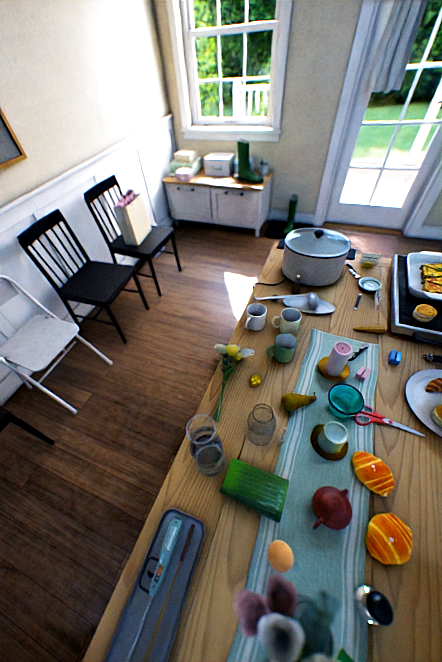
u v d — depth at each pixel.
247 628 0.457
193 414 1.752
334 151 2.540
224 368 1.000
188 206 3.055
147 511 1.424
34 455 1.660
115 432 1.713
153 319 2.336
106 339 2.230
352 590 0.651
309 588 0.658
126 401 1.849
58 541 1.374
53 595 1.250
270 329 1.190
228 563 0.697
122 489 1.500
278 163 2.803
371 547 0.677
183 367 1.993
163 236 2.340
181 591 0.669
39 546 1.368
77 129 1.948
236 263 2.759
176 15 2.329
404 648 0.595
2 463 1.646
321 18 2.037
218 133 2.802
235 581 0.675
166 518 0.765
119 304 2.496
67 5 1.719
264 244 2.941
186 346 2.117
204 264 2.791
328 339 1.129
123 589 0.683
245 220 2.914
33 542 1.381
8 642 1.172
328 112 2.377
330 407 0.911
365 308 1.226
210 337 2.157
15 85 1.557
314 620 0.417
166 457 1.592
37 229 1.774
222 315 2.302
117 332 2.271
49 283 2.027
